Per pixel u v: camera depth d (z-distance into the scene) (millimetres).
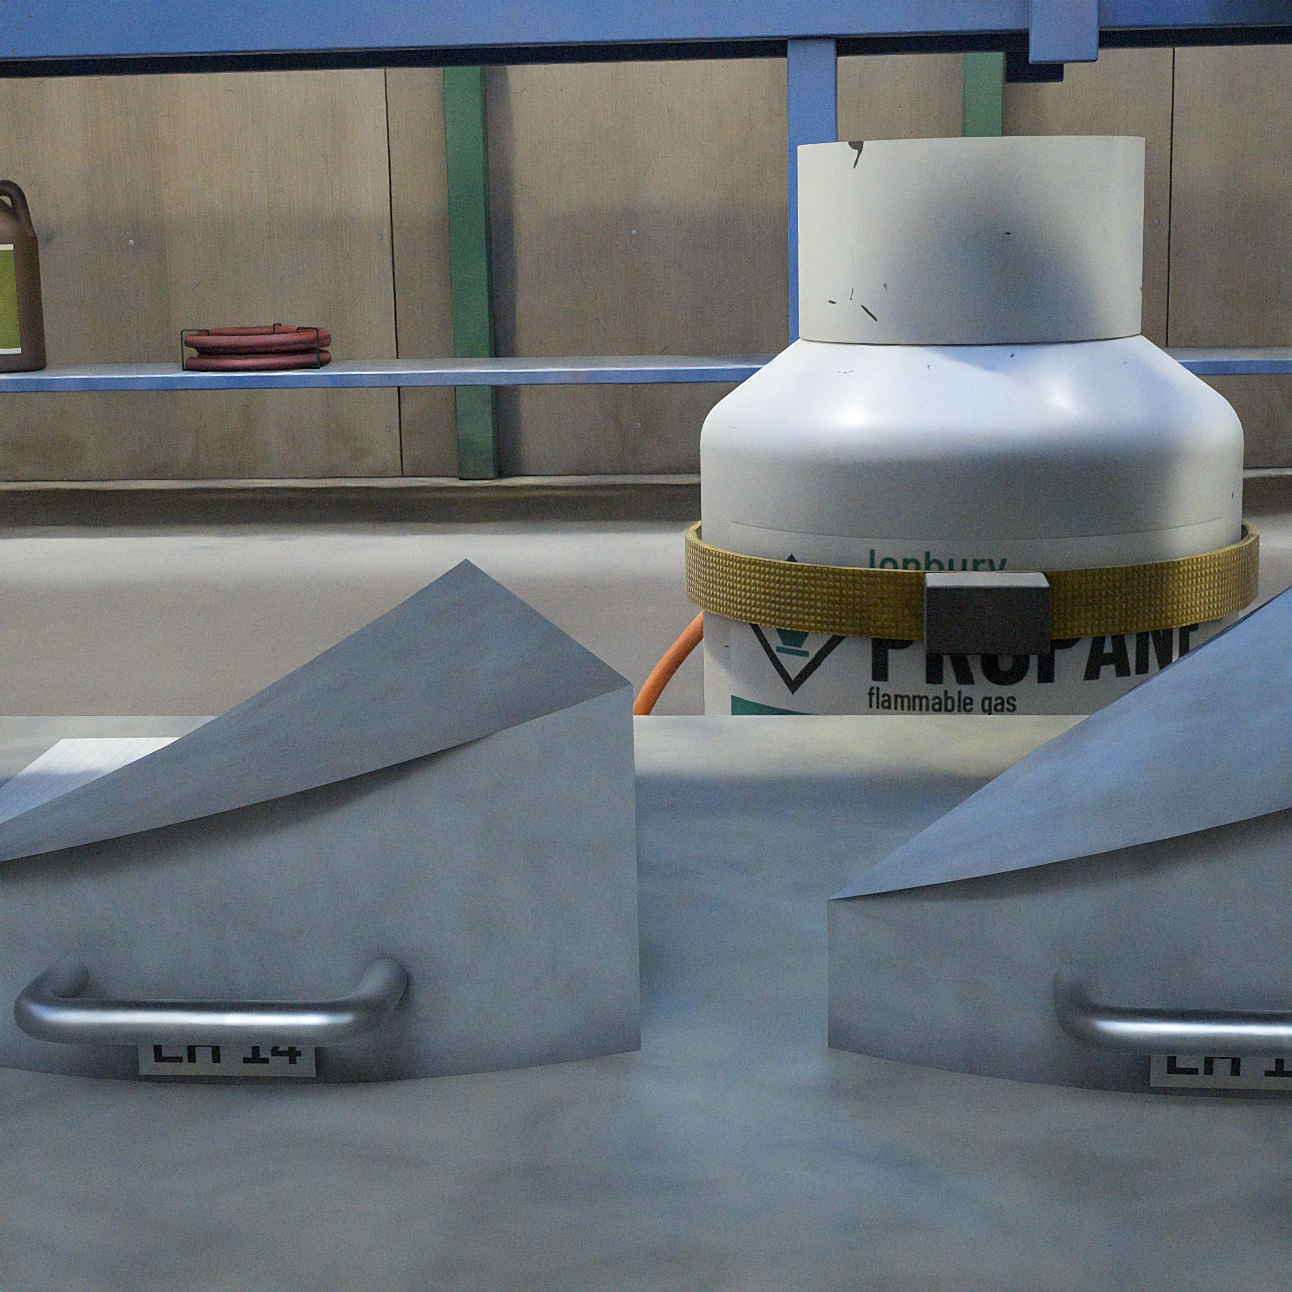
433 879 615
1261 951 603
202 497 3435
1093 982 589
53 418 3672
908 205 1162
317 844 622
